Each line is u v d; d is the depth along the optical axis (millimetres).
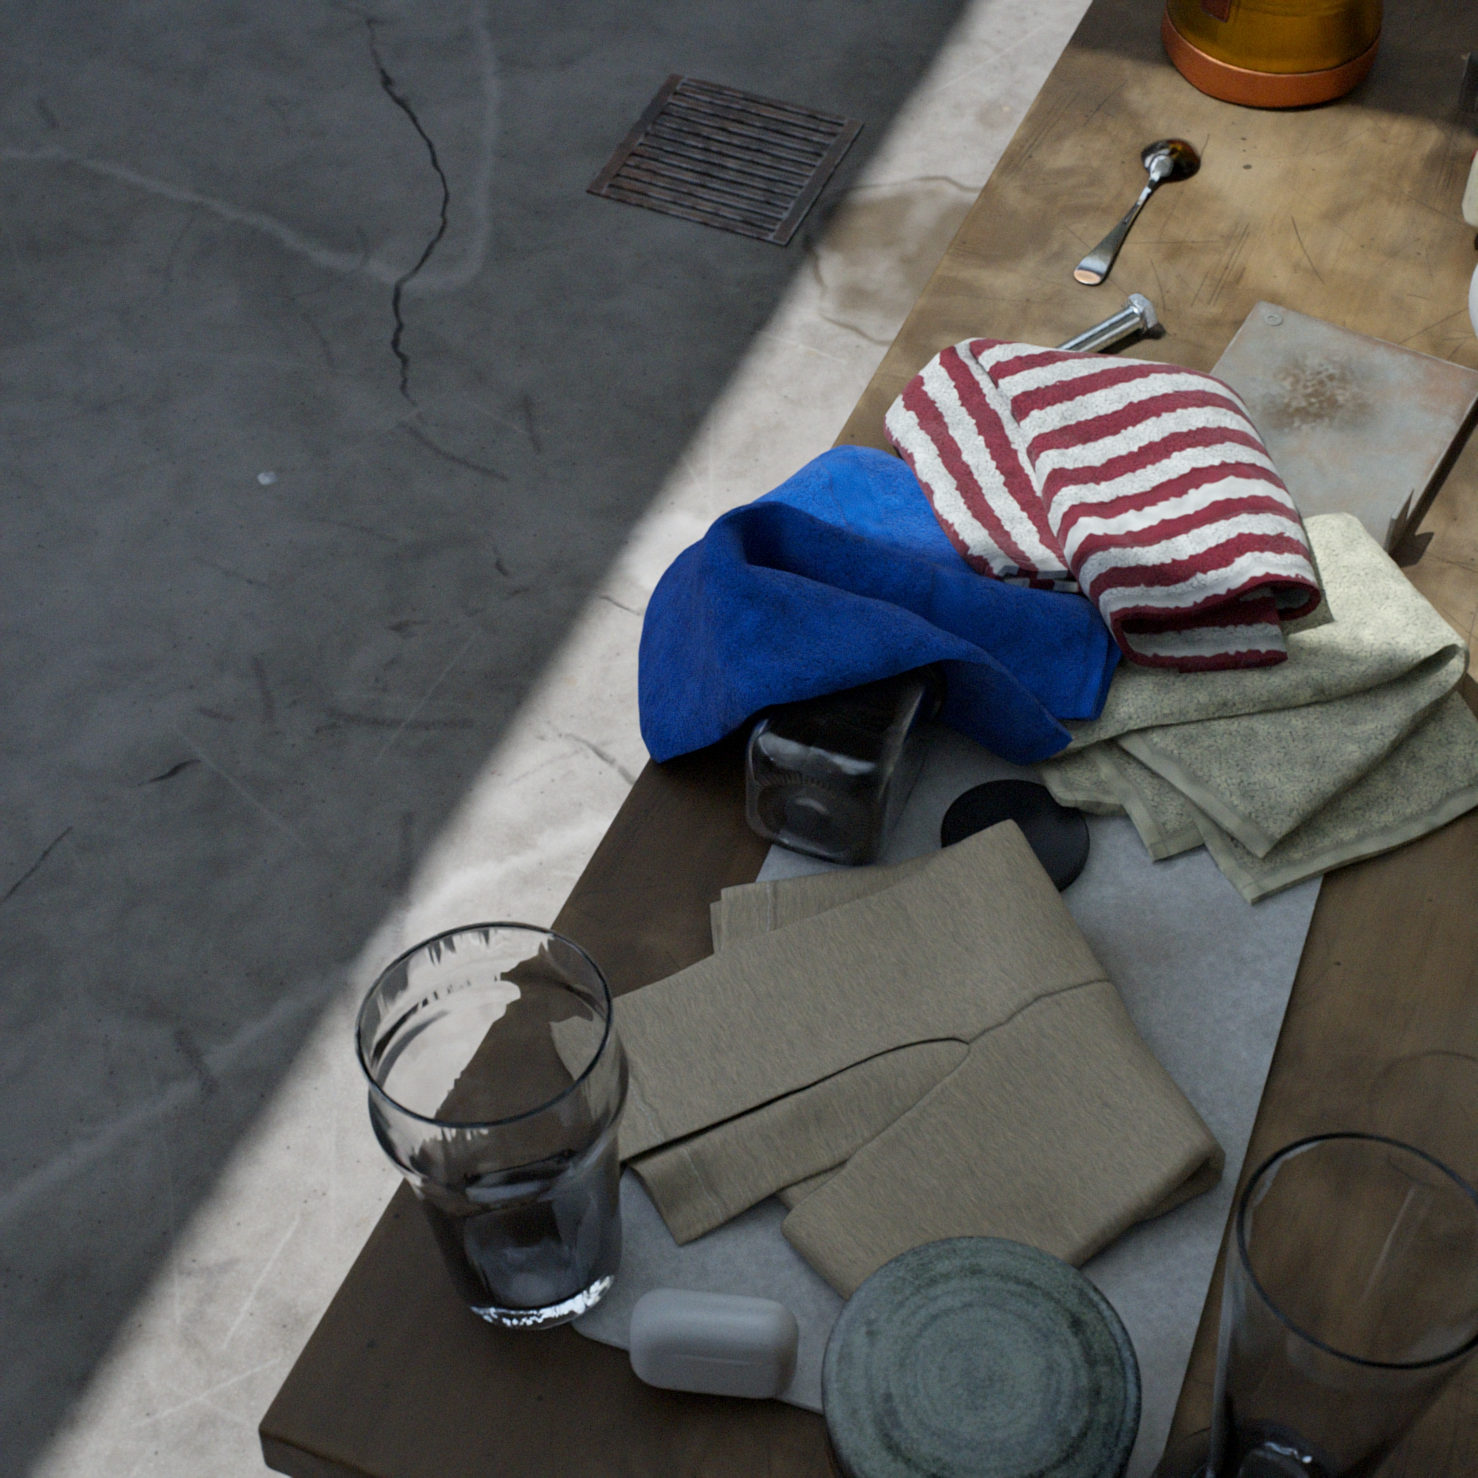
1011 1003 1141
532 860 2363
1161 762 1233
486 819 2392
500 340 2800
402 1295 1081
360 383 2755
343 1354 1064
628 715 2473
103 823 2383
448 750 2443
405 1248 1094
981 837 1193
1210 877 1217
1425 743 1254
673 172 2975
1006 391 1340
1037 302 1474
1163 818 1225
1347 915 1209
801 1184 1099
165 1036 2240
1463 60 1618
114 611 2546
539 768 2430
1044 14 3178
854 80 3093
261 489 2654
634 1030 1156
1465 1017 1175
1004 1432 948
